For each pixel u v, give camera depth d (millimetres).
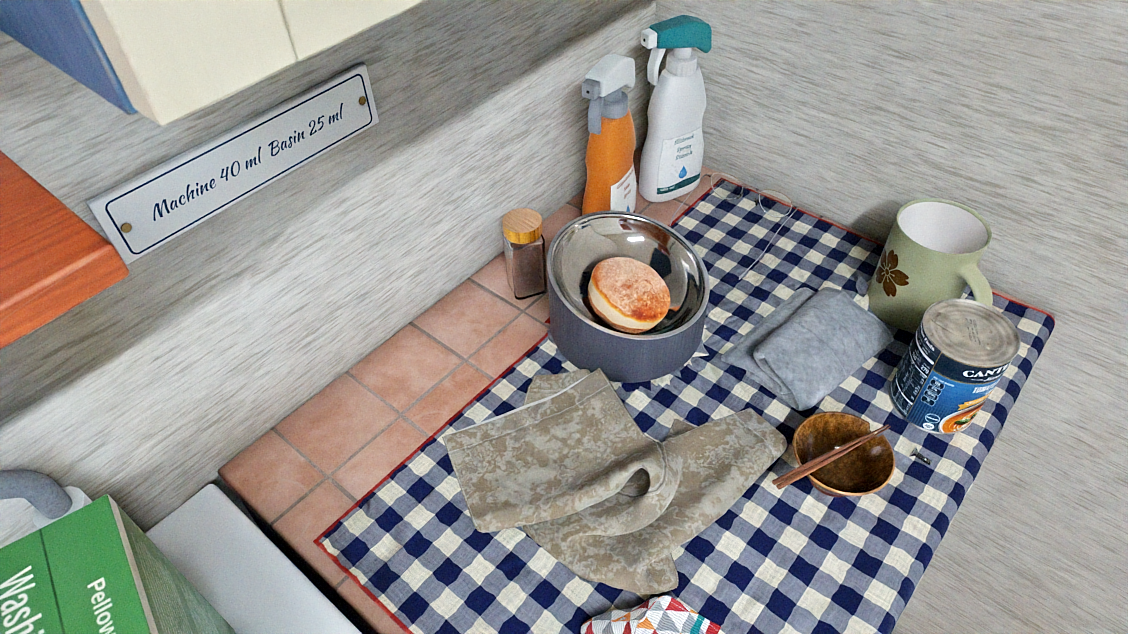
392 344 875
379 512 724
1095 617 1118
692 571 673
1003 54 758
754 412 782
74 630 372
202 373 696
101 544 403
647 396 810
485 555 690
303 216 702
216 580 609
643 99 1090
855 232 987
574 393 801
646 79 1070
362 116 689
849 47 859
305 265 733
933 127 849
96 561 397
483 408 805
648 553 654
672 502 709
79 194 535
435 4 706
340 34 278
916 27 798
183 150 580
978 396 718
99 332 596
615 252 866
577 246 848
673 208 1033
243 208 647
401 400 818
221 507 655
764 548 686
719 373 829
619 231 869
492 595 663
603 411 780
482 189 894
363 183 741
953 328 717
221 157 597
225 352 706
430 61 735
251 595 600
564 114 953
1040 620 1199
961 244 847
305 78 634
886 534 691
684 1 967
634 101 1073
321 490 744
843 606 646
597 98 815
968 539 1200
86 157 527
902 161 897
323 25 271
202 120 580
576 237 847
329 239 741
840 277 928
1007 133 800
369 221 772
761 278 931
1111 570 1048
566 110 953
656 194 1028
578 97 960
